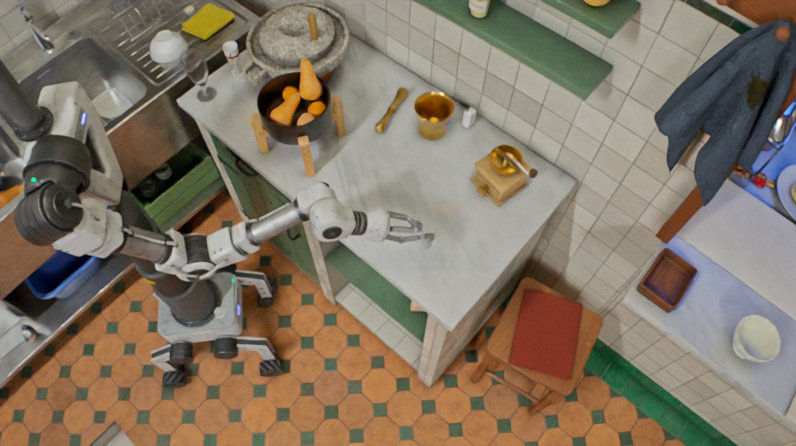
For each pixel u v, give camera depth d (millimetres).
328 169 1672
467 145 1718
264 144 1664
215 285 2012
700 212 1546
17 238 1687
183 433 2131
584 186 1653
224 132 1743
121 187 1312
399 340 2229
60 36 1987
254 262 2506
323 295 2430
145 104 1805
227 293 2004
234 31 1985
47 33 1935
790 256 1475
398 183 1648
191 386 2226
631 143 1401
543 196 1628
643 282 1396
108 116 2145
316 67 1667
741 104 986
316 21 1615
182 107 1822
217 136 1753
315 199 1269
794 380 1300
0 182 1970
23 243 1720
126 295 2420
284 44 1657
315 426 2155
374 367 2275
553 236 1959
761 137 1020
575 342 1803
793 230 1518
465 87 1729
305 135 1539
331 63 1688
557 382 1752
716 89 988
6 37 1828
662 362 2005
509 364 1784
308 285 2453
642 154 1399
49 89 1100
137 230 1174
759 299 1412
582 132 1503
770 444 1839
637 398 2204
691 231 1515
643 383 2217
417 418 2173
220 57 1947
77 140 1064
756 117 1027
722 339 1358
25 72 1897
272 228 1303
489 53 1545
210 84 1846
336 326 2361
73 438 2105
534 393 2221
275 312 2389
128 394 2202
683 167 1328
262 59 1713
